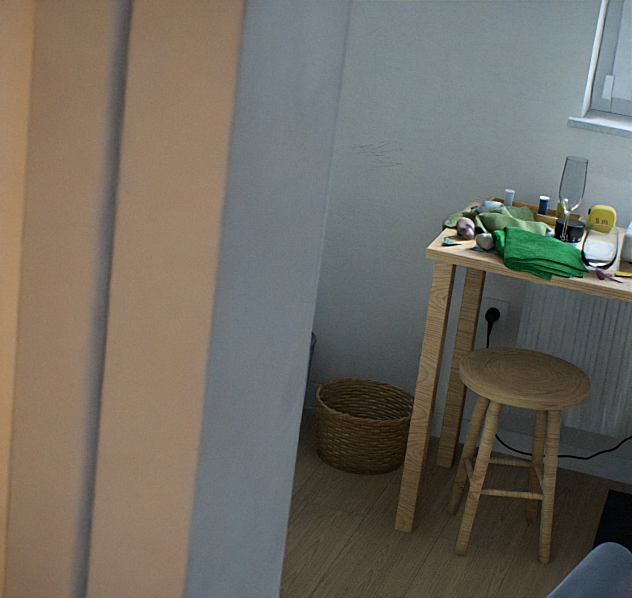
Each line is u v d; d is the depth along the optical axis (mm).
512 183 4208
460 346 4195
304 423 4477
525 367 3845
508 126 4166
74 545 546
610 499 3902
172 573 543
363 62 4238
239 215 511
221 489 558
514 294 4299
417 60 4190
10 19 509
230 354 534
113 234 512
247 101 495
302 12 528
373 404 4406
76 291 515
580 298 4136
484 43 4120
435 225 4311
